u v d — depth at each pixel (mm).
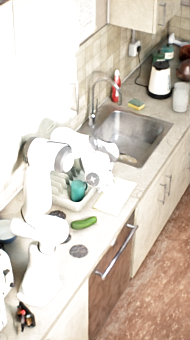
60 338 2679
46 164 2228
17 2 1983
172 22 4570
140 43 4153
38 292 2460
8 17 1961
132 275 3586
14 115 2199
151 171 3240
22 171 3073
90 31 3348
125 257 3352
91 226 2881
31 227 2337
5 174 2267
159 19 3411
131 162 3301
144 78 4092
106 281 3141
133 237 3390
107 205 2994
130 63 4084
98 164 2589
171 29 4610
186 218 4265
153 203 3528
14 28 2018
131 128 3758
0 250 2478
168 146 3433
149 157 3340
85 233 2841
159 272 3837
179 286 3738
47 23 2220
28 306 2470
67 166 2219
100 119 3654
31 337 2339
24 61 2149
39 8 2131
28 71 2198
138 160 3602
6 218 2918
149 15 3357
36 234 2342
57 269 2648
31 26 2118
